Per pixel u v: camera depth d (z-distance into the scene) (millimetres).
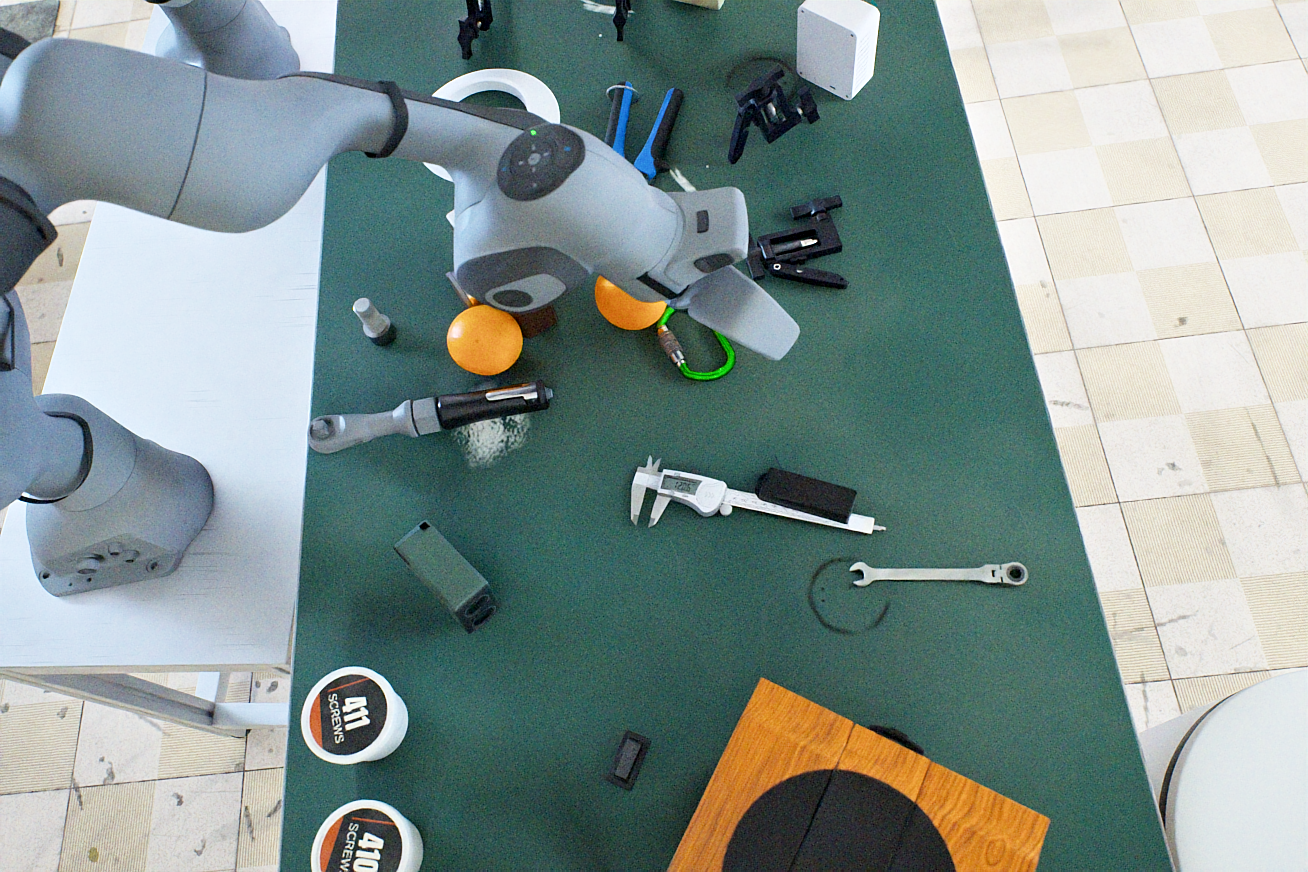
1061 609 949
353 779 952
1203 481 1794
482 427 1091
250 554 1225
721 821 764
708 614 982
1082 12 2263
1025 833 746
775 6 1300
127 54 689
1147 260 1988
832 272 1127
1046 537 978
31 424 956
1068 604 950
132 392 1340
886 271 1120
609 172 783
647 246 836
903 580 976
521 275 823
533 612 1001
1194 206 2027
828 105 1224
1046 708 914
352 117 798
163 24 1625
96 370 1360
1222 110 2115
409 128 839
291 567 1212
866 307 1104
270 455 1279
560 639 987
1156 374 1887
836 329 1096
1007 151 2129
